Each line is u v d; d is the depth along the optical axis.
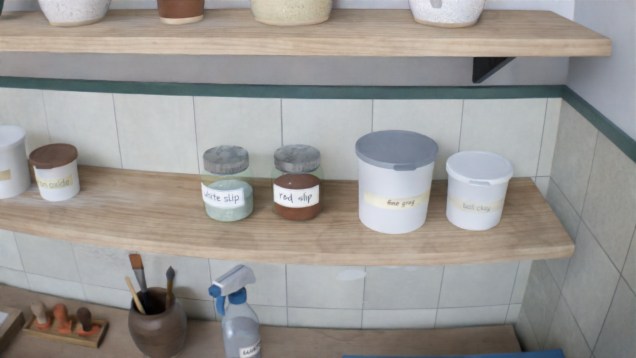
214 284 0.771
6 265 1.007
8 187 0.775
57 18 0.686
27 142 0.923
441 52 0.591
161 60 0.866
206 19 0.732
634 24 0.584
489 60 0.719
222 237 0.704
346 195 0.820
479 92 0.814
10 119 0.916
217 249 0.679
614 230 0.586
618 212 0.582
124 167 0.910
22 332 0.860
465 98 0.819
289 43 0.606
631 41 0.591
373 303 0.928
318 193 0.742
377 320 0.937
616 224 0.583
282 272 0.928
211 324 0.941
